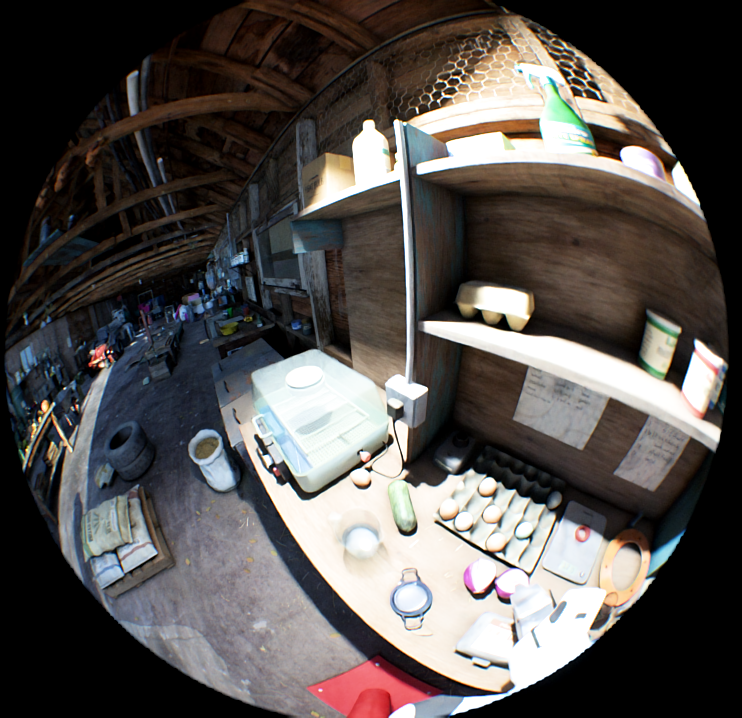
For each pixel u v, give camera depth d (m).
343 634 0.493
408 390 0.472
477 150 0.266
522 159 0.179
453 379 0.634
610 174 0.091
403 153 0.299
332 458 0.545
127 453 1.071
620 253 0.211
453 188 0.382
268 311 2.047
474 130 0.369
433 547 0.381
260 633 0.413
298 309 1.710
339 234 0.845
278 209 1.289
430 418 0.605
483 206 0.423
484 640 0.114
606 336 0.290
